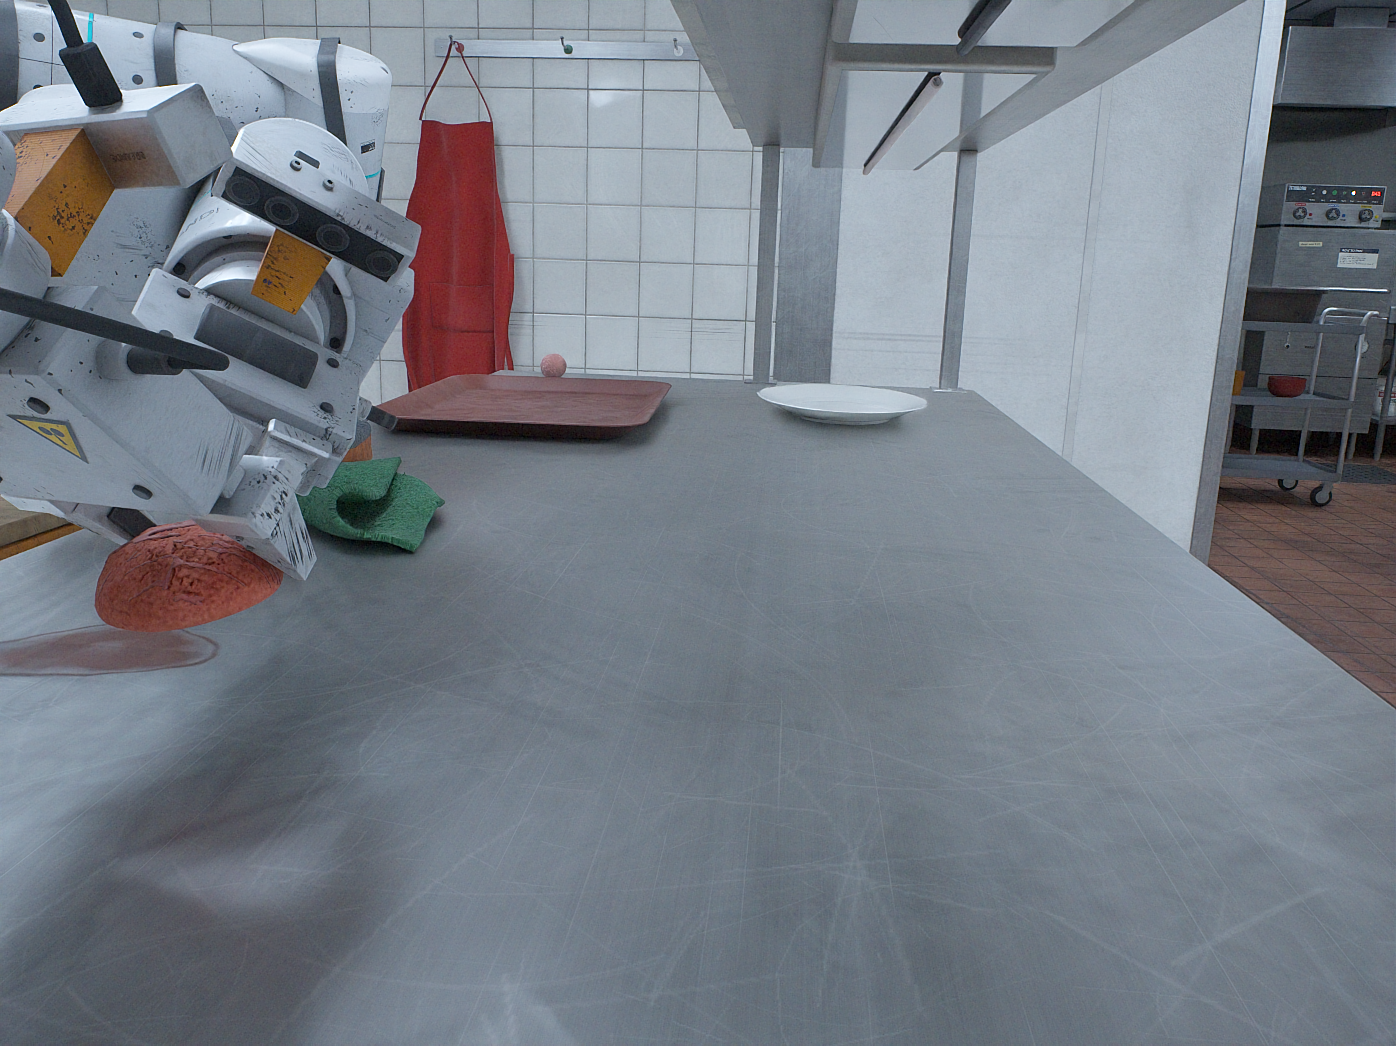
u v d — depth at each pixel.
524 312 3.146
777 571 0.683
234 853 0.349
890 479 0.982
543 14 2.961
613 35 2.956
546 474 0.955
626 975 0.297
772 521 0.812
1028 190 2.947
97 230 0.601
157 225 0.616
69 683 0.477
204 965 0.294
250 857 0.347
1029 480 0.998
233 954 0.299
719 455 1.072
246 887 0.331
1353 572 4.150
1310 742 0.458
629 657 0.530
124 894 0.325
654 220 3.055
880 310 3.053
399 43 3.012
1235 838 0.378
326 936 0.309
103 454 0.331
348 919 0.317
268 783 0.395
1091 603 0.639
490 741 0.435
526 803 0.387
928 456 1.104
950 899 0.337
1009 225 2.971
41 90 0.605
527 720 0.455
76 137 0.341
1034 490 0.954
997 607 0.626
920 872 0.351
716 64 1.063
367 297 0.585
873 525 0.810
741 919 0.323
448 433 1.148
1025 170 2.936
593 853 0.356
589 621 0.580
